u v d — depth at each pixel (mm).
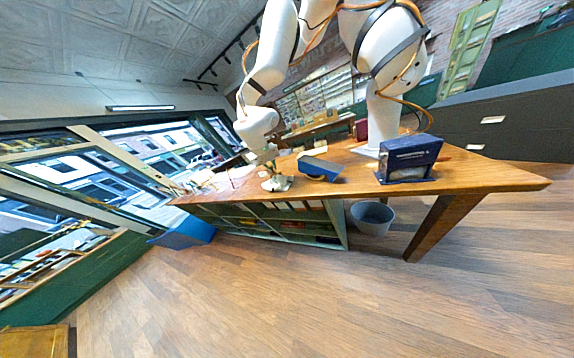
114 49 1750
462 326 506
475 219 799
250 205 713
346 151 624
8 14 1124
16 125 1515
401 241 839
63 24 1321
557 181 819
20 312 1161
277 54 283
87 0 1226
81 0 1218
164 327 900
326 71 3383
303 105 4082
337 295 719
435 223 394
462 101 1094
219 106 4307
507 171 241
